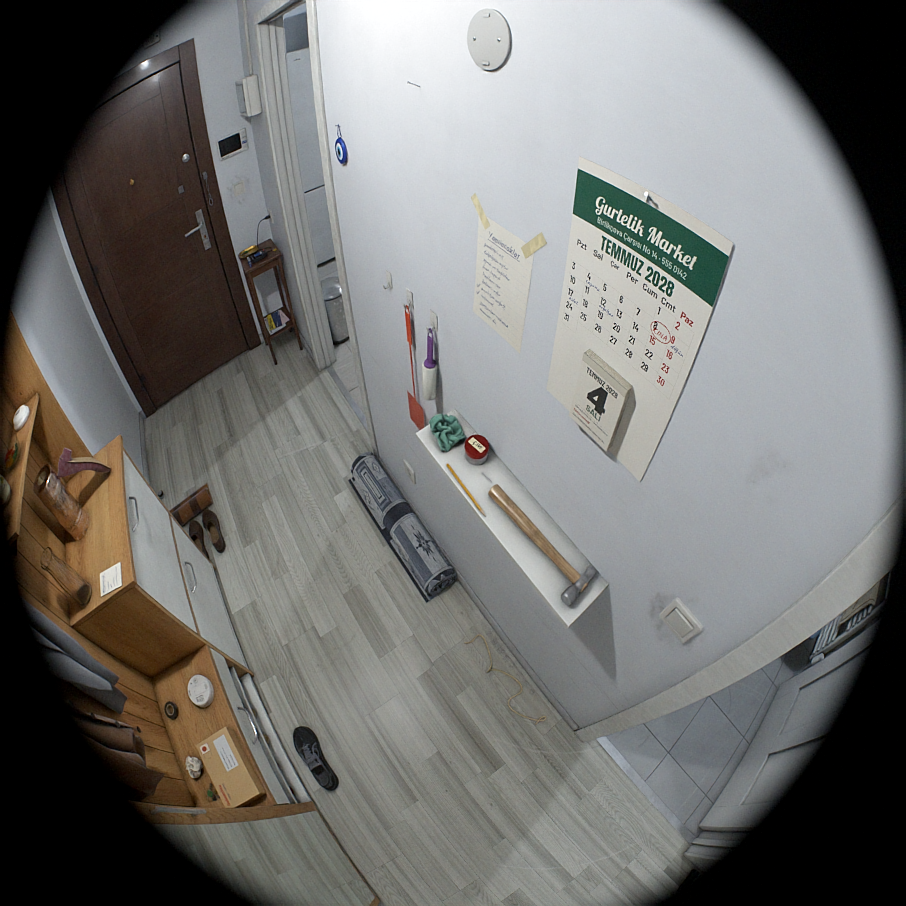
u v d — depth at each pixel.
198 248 2.218
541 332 0.731
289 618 1.776
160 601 1.027
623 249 0.499
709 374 0.464
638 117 0.380
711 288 0.408
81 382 1.515
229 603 1.793
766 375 0.385
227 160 2.010
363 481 2.125
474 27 0.483
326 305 2.691
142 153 1.572
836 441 0.315
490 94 0.551
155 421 2.522
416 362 1.276
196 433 2.450
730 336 0.414
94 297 1.798
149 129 1.514
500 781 1.355
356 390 2.647
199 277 2.336
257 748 1.114
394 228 1.028
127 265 1.895
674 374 0.514
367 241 1.210
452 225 0.813
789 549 0.418
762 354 0.381
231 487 2.206
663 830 1.110
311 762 1.301
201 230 2.160
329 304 2.688
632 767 1.330
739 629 0.545
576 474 0.816
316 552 1.989
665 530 0.646
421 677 1.640
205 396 2.654
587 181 0.493
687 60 0.283
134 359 2.261
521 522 0.937
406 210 0.937
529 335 0.764
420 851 1.161
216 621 1.491
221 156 1.948
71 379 1.386
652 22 0.285
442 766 1.401
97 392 1.730
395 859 1.132
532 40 0.430
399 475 2.045
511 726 1.502
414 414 1.447
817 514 0.363
